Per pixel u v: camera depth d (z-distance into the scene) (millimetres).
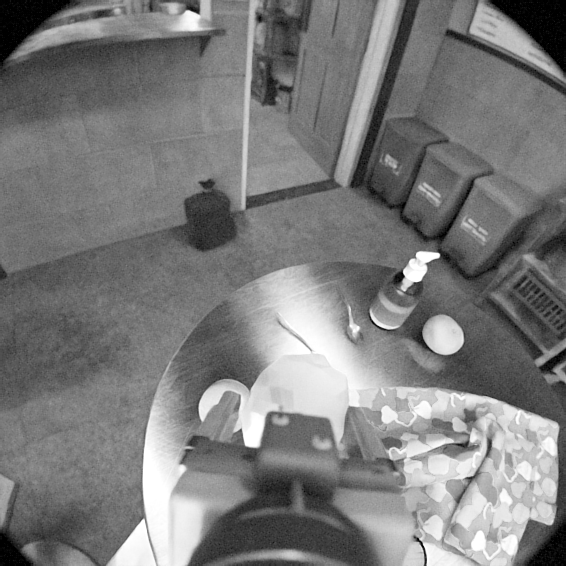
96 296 1718
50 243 1758
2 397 1305
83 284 1757
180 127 1668
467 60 1921
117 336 1583
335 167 2903
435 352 541
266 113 3527
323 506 84
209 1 1286
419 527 368
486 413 474
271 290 586
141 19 1295
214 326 523
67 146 1439
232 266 1975
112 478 1185
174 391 448
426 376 509
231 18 1370
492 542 355
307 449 95
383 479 109
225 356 492
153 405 432
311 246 2177
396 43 1848
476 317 603
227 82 1605
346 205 2534
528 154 1826
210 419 154
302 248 2154
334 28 2159
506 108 1835
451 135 2255
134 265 1889
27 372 1398
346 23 2027
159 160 1749
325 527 73
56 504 1088
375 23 1832
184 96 1555
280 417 110
